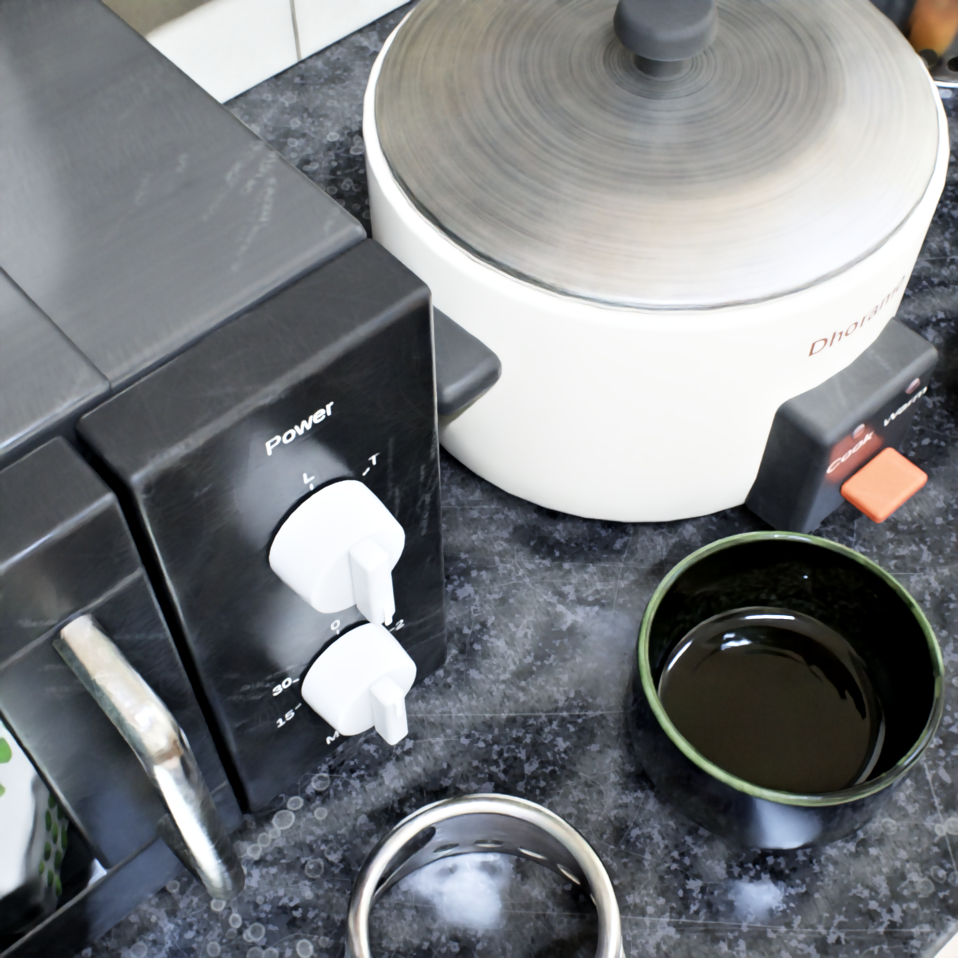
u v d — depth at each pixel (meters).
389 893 0.567
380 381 0.420
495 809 0.497
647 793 0.591
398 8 0.880
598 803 0.589
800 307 0.527
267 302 0.404
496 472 0.637
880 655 0.595
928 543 0.662
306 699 0.521
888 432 0.616
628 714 0.581
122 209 0.423
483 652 0.628
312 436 0.414
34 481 0.369
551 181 0.538
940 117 0.586
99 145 0.438
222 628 0.451
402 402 0.437
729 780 0.518
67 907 0.505
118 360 0.390
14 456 0.377
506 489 0.646
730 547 0.578
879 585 0.572
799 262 0.527
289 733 0.540
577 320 0.526
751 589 0.611
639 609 0.641
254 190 0.428
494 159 0.547
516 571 0.652
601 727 0.608
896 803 0.590
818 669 0.604
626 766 0.598
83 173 0.431
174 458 0.375
